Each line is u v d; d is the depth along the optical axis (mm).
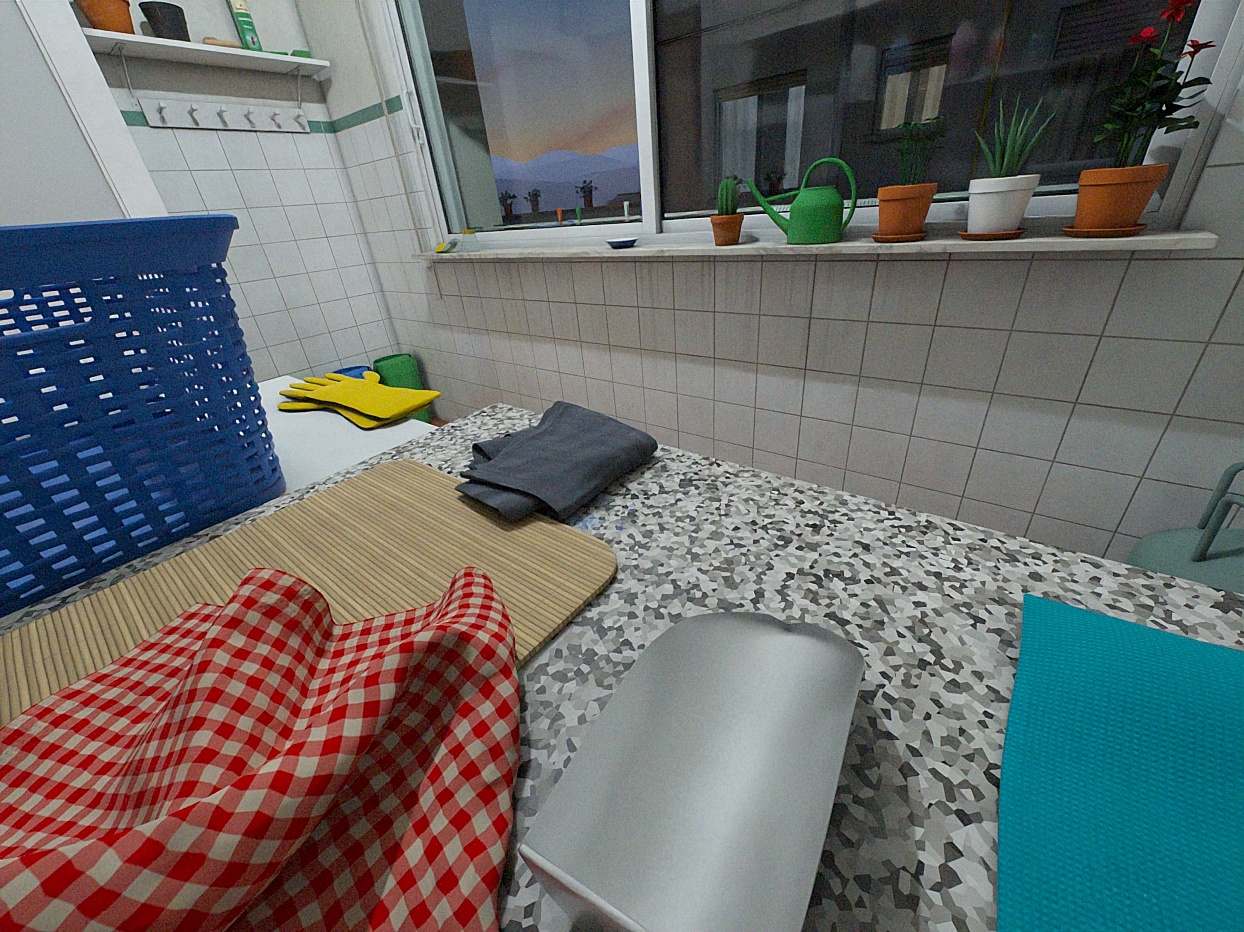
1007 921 129
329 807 143
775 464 1612
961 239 1018
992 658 201
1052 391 1087
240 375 419
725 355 1557
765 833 144
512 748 173
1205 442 973
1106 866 136
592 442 370
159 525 398
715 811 158
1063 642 189
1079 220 895
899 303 1199
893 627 219
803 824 137
